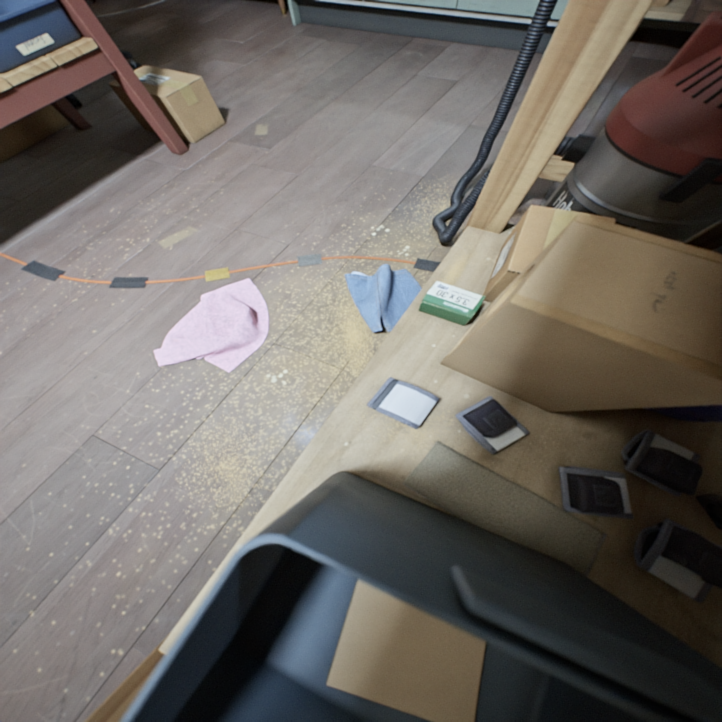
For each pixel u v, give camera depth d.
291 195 0.801
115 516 0.476
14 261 0.732
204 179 0.846
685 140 0.327
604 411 0.345
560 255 0.193
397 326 0.405
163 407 0.553
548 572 0.220
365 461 0.331
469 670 0.242
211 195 0.815
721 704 0.099
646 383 0.190
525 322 0.191
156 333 0.625
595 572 0.280
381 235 0.724
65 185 0.857
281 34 1.252
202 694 0.214
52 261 0.727
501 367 0.285
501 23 1.062
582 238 0.199
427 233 0.722
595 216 0.363
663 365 0.164
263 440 0.521
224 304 0.643
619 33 0.229
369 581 0.112
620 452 0.325
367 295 0.618
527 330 0.199
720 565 0.247
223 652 0.244
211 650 0.180
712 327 0.166
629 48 1.087
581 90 0.270
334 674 0.245
